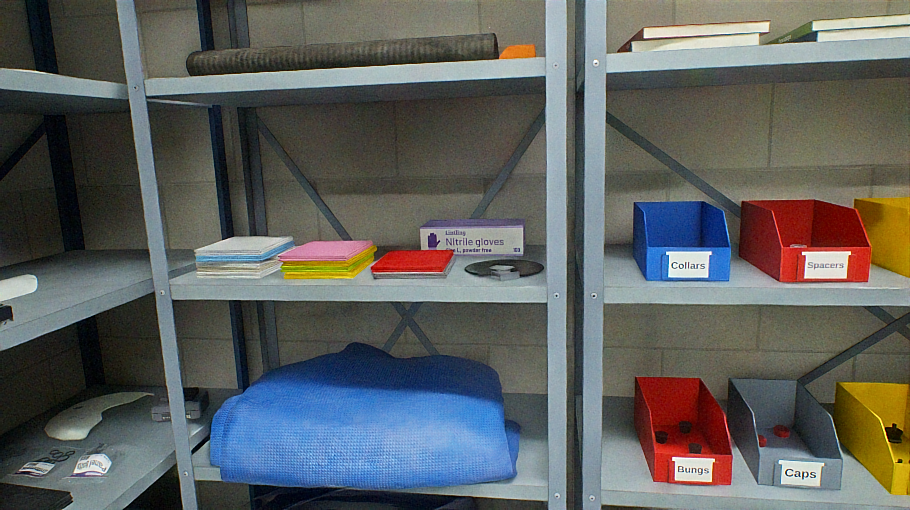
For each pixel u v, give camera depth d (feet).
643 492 3.704
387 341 5.316
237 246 4.158
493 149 4.913
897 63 3.298
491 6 4.706
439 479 3.703
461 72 3.396
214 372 5.717
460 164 4.978
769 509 3.599
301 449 3.749
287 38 5.003
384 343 5.388
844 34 3.264
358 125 5.049
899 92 4.381
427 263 3.943
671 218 4.243
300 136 5.146
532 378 5.234
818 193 4.595
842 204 4.583
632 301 3.490
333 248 4.174
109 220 5.584
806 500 3.563
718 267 3.513
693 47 3.394
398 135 5.013
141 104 3.720
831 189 4.575
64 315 3.423
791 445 4.161
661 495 3.688
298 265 3.993
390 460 3.704
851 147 4.499
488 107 4.856
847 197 4.569
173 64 5.200
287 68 3.748
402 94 4.275
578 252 4.545
